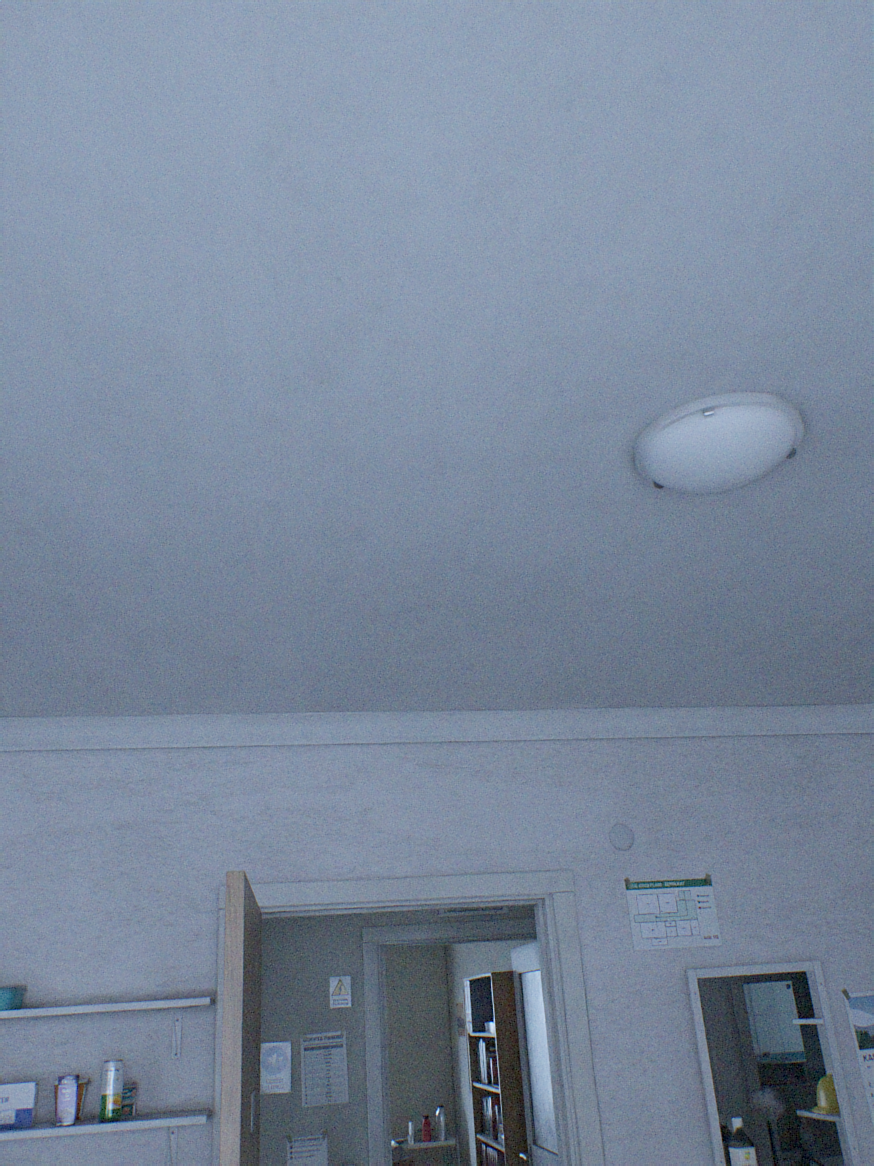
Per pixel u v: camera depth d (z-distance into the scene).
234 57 0.996
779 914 3.218
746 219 1.252
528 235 1.253
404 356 1.468
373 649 2.639
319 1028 4.522
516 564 2.189
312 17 0.961
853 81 1.070
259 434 1.638
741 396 1.611
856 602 2.548
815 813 3.382
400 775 3.195
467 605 2.394
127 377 1.472
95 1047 2.741
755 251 1.308
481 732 3.277
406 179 1.156
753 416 1.622
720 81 1.059
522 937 4.875
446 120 1.083
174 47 0.981
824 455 1.826
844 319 1.454
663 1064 2.971
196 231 1.210
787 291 1.387
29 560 2.014
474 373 1.519
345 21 0.967
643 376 1.555
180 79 1.015
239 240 1.229
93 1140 2.651
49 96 1.023
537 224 1.237
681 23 0.993
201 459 1.698
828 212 1.250
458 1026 8.412
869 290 1.397
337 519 1.936
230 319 1.365
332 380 1.512
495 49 1.006
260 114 1.060
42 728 3.023
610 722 3.355
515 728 3.298
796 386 1.609
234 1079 1.944
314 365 1.474
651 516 2.013
